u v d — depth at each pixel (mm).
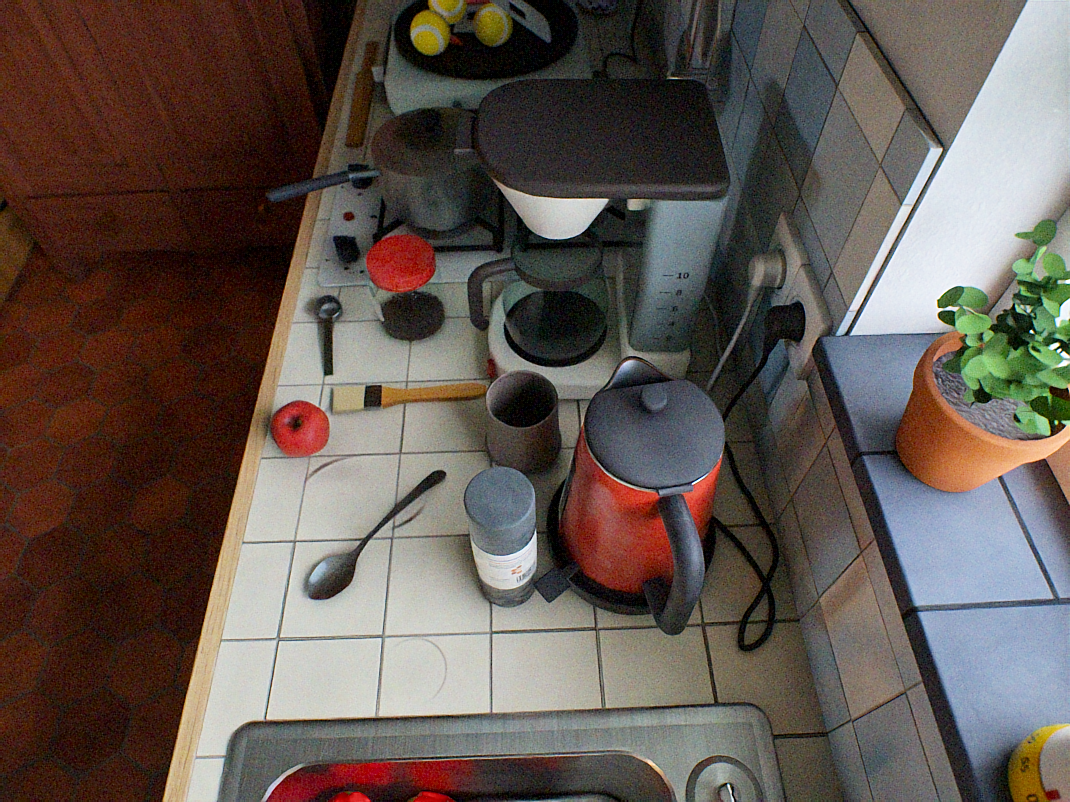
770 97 728
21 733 1477
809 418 659
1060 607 450
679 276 682
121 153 1895
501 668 676
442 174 912
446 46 1150
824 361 578
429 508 778
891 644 517
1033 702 416
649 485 547
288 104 1790
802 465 679
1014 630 441
